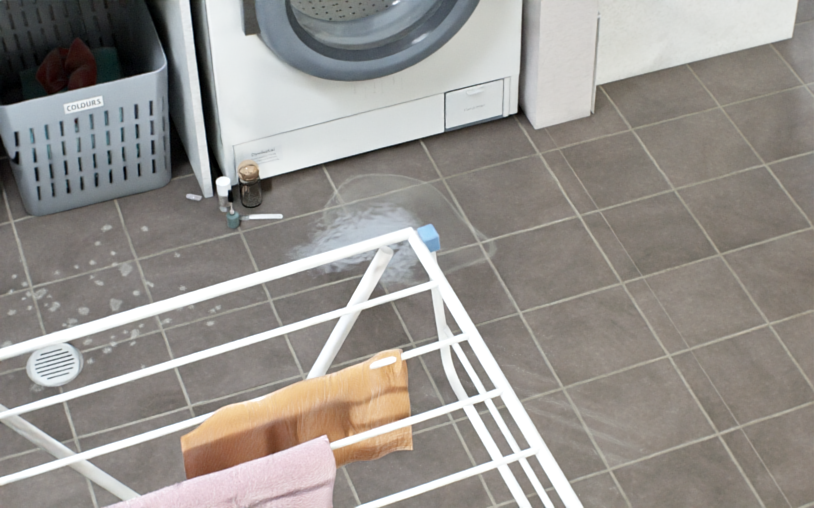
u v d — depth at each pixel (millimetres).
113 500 2703
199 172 3188
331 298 3016
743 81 3432
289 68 3054
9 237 3140
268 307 3003
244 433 1677
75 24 3400
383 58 3063
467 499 2696
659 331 2946
